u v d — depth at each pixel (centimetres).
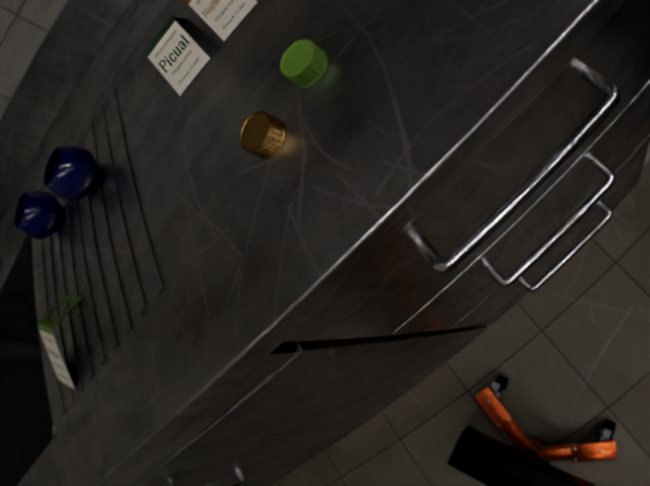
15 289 63.4
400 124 25.9
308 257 26.4
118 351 34.5
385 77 27.7
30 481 39.0
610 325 86.8
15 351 70.6
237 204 31.4
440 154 23.8
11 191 68.4
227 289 29.2
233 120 35.0
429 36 26.9
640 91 42.0
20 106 60.3
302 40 30.7
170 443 37.1
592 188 57.0
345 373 49.9
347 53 30.3
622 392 80.1
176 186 36.6
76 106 60.5
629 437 75.6
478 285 55.3
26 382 68.0
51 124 66.1
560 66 23.9
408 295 41.2
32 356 73.4
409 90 26.4
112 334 35.4
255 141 29.9
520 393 92.1
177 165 37.6
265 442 56.7
